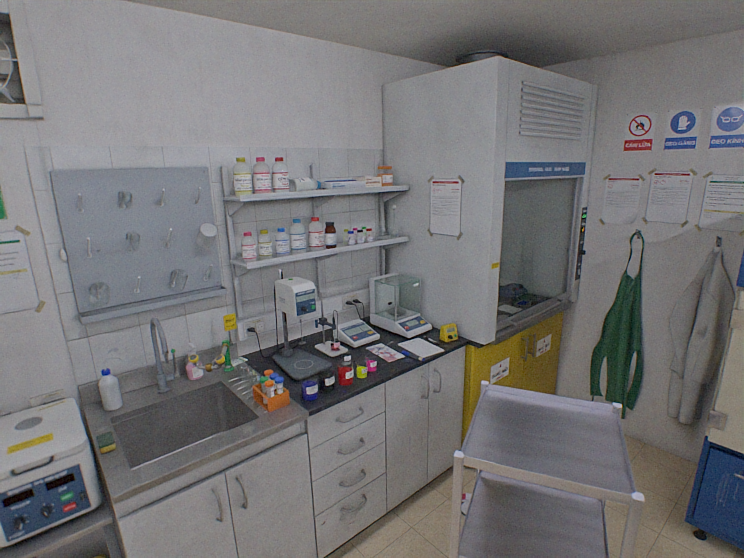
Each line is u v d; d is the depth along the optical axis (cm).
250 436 148.8
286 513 168.5
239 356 215.4
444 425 232.2
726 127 212.7
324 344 224.3
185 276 188.7
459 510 153.0
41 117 144.1
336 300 245.1
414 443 216.9
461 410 240.9
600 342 275.7
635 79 240.7
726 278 221.4
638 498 124.9
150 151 171.0
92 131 157.4
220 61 183.3
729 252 222.1
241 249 205.3
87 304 165.1
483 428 168.9
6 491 114.8
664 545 197.7
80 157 155.6
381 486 205.6
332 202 235.6
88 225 160.5
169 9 166.3
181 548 140.4
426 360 207.1
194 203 185.5
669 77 227.8
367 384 183.8
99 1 150.7
